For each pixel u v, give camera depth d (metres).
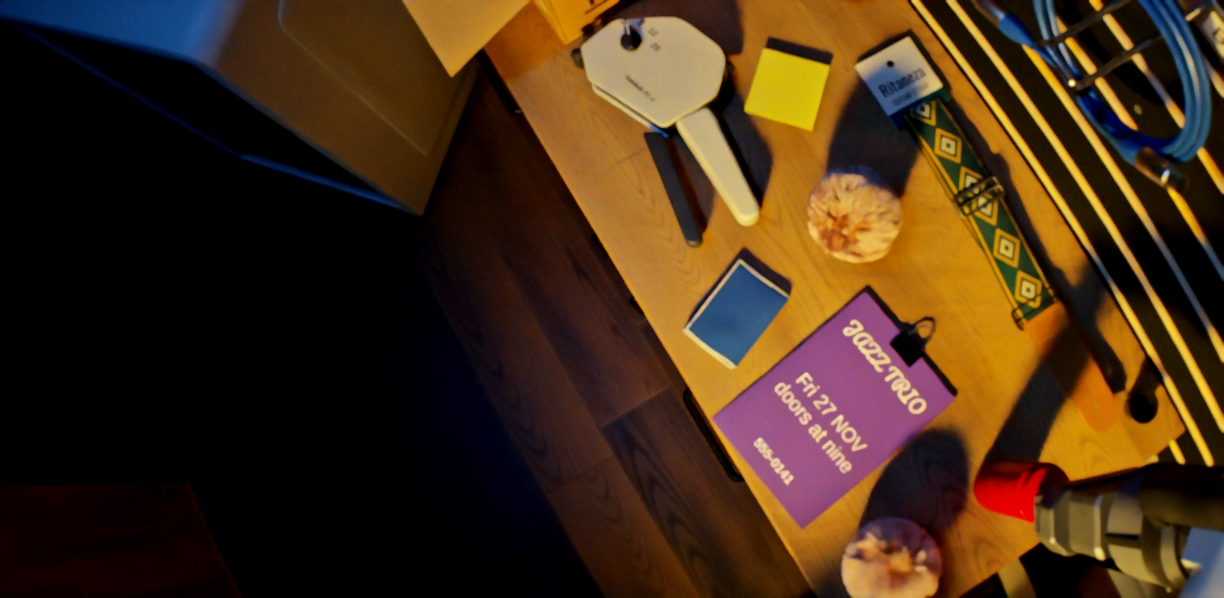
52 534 1.242
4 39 2.070
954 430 0.896
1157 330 0.828
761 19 0.995
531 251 1.823
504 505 1.749
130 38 1.030
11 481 1.212
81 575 1.257
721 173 0.935
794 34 0.987
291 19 1.159
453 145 1.884
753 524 1.680
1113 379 0.878
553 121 1.007
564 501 1.735
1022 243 0.900
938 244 0.928
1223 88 0.535
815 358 0.923
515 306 1.810
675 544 1.693
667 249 0.967
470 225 1.850
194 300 1.916
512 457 1.762
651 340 1.762
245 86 1.119
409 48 1.519
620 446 1.738
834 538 0.895
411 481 1.781
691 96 0.948
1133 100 0.659
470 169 1.870
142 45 1.027
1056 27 0.635
